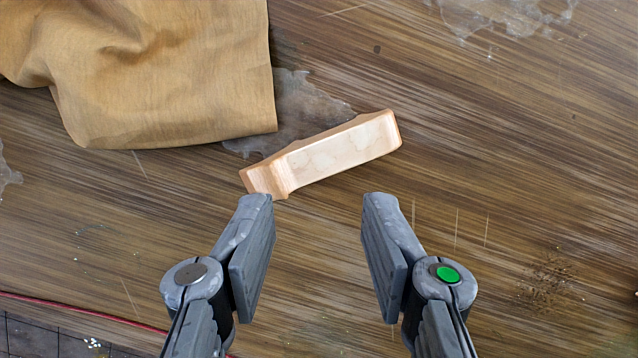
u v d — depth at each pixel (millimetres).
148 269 281
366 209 100
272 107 210
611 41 200
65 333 1399
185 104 192
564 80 210
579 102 215
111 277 286
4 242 277
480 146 229
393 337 300
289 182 167
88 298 297
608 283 269
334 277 277
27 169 249
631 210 243
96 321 308
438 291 59
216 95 194
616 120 218
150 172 246
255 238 82
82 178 250
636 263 260
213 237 266
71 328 313
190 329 52
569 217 247
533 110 218
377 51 208
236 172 243
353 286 279
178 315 55
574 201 242
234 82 194
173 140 203
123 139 191
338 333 301
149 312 300
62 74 158
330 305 288
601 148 226
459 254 263
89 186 253
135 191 253
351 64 211
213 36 205
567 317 284
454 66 209
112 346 1417
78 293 295
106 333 313
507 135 225
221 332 68
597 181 235
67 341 1417
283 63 213
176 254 274
